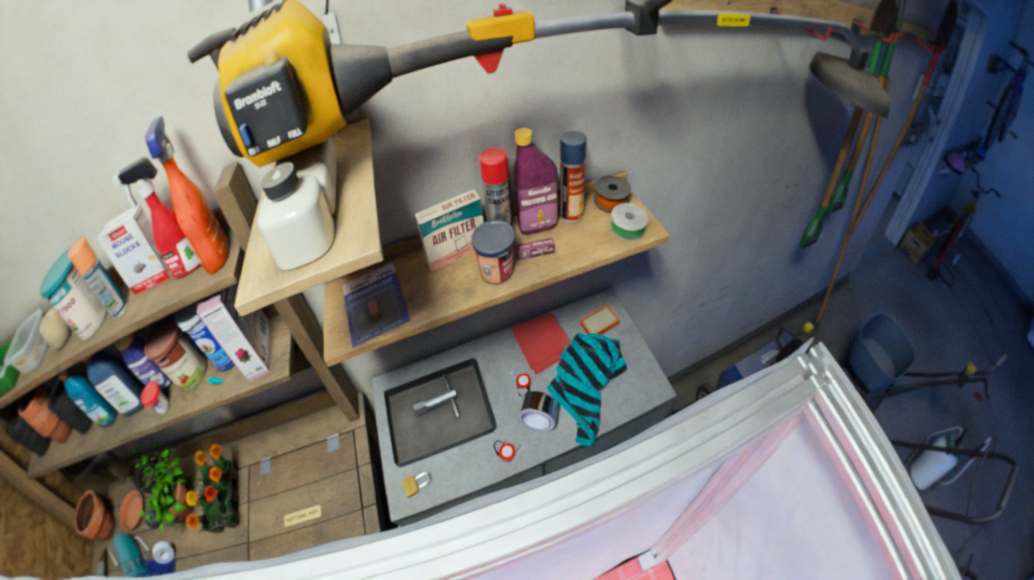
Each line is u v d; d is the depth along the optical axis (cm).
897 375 155.5
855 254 231.3
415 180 87.8
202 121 59.6
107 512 86.5
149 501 78.4
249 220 68.7
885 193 195.4
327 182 51.2
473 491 99.2
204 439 106.0
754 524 56.1
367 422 125.1
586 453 112.4
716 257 155.1
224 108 42.0
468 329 125.6
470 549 29.1
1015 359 184.6
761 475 52.8
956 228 241.7
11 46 26.7
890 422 183.0
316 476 105.9
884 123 146.3
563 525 29.9
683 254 144.6
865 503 29.1
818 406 36.0
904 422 180.8
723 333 205.4
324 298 89.9
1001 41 150.4
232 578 26.6
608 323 126.7
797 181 145.3
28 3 25.6
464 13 68.9
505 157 83.4
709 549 72.6
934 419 176.6
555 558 58.4
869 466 28.8
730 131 113.7
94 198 54.3
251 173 70.5
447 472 102.3
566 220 100.5
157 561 81.4
